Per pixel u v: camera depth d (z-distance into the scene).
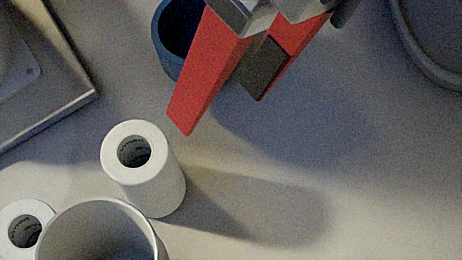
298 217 0.597
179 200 0.600
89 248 0.540
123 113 0.631
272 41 0.401
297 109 0.616
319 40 0.627
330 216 0.594
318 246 0.590
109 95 0.636
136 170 0.538
